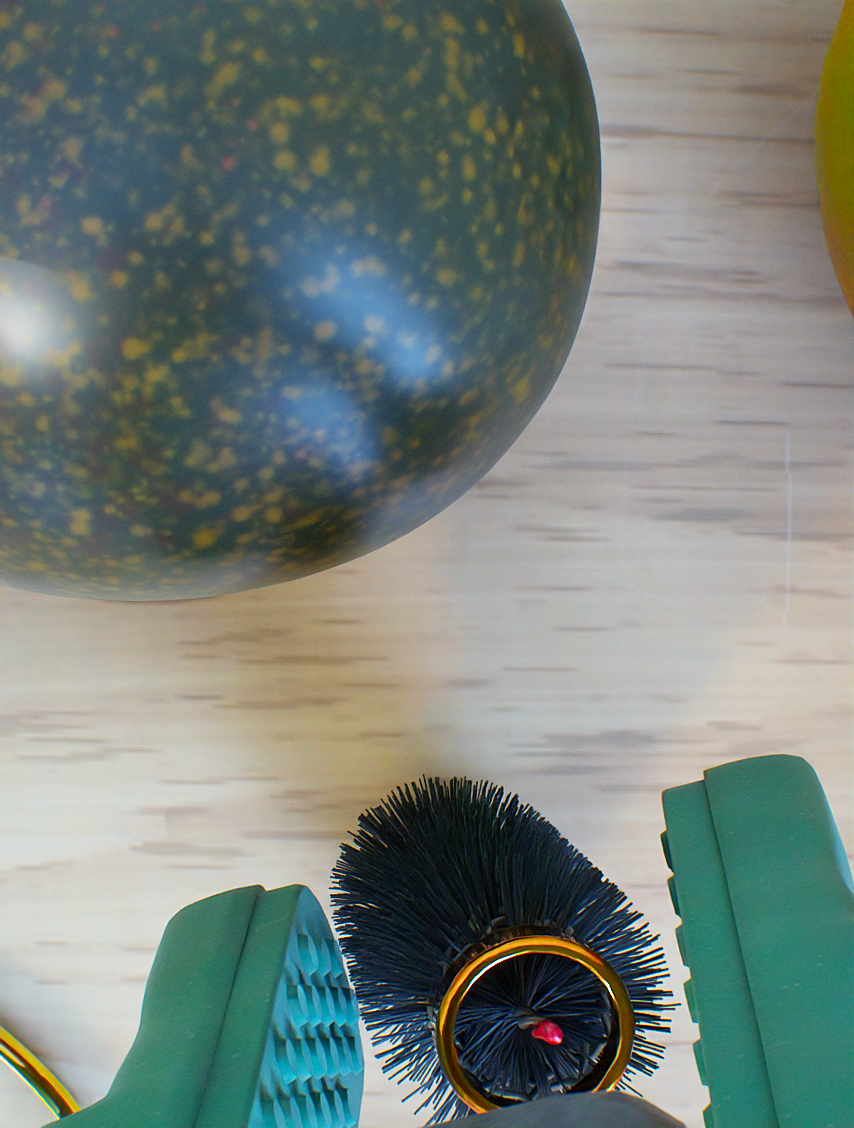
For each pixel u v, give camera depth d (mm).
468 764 209
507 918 155
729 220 210
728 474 210
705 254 210
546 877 156
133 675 206
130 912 206
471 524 208
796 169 210
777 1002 127
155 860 207
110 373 146
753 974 131
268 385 147
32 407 147
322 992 163
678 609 210
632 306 209
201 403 147
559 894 152
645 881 210
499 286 151
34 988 206
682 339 210
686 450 210
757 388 210
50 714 206
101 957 206
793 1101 115
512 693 209
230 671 207
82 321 144
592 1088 146
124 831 206
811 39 210
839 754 211
